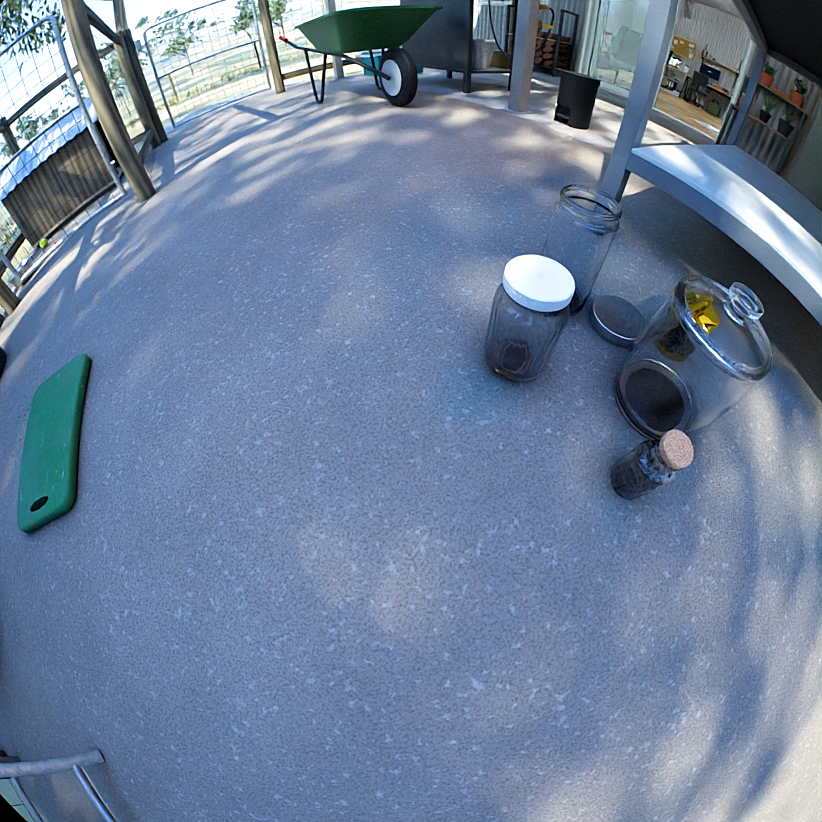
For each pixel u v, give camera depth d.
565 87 1.056
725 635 0.280
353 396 0.482
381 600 0.347
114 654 0.266
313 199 0.792
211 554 0.365
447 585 0.356
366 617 0.337
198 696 0.262
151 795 0.136
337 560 0.370
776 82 0.873
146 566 0.346
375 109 1.331
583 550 0.368
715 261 0.686
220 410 0.473
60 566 0.317
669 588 0.331
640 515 0.385
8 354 0.602
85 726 0.170
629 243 0.687
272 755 0.233
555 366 0.504
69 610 0.281
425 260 0.633
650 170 0.505
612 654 0.298
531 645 0.315
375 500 0.408
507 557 0.370
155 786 0.152
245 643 0.311
